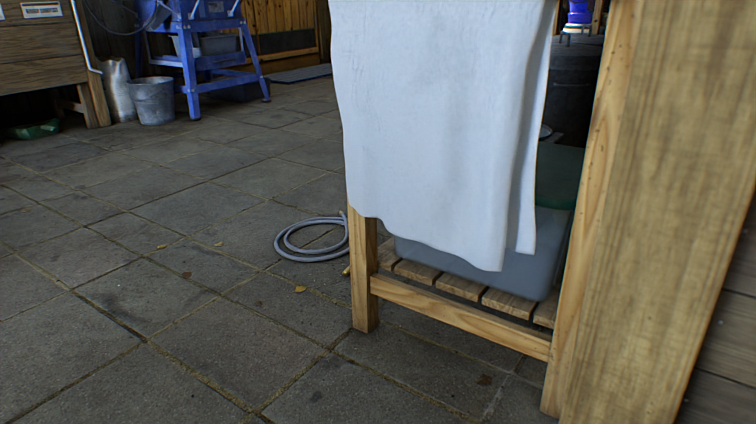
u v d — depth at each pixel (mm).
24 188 1918
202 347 1044
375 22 682
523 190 680
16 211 1714
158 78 2893
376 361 999
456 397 907
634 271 508
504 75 595
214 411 886
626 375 557
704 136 429
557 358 810
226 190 1864
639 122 455
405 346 1040
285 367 987
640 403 559
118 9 3155
